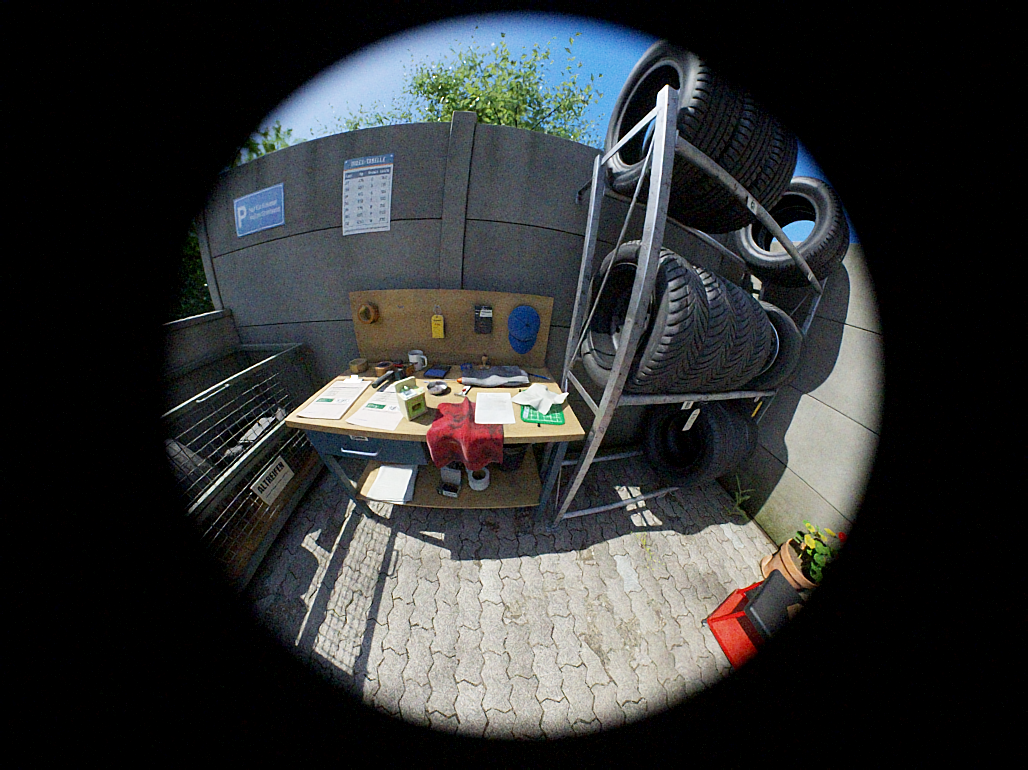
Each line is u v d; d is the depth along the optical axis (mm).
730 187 313
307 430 557
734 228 483
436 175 683
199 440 460
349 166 555
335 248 739
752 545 729
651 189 342
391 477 950
